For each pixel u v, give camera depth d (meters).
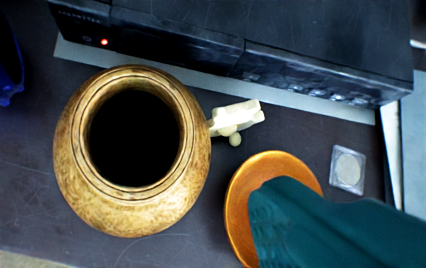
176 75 0.359
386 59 0.349
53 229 0.293
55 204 0.298
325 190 0.379
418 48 0.477
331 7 0.345
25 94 0.313
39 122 0.311
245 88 0.379
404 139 0.399
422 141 0.402
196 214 0.332
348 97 0.380
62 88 0.324
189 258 0.320
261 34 0.312
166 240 0.318
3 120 0.303
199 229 0.329
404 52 0.359
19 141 0.302
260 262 0.074
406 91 0.349
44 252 0.287
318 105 0.402
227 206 0.288
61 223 0.296
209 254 0.326
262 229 0.068
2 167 0.293
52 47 0.331
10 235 0.283
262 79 0.359
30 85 0.316
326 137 0.397
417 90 0.420
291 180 0.064
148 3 0.286
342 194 0.384
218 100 0.368
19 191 0.293
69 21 0.288
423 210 0.379
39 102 0.315
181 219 0.326
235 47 0.301
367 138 0.413
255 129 0.373
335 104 0.410
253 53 0.307
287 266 0.057
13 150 0.299
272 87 0.390
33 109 0.312
